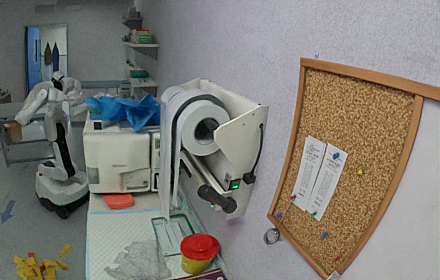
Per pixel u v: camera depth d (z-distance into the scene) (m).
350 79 0.278
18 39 4.314
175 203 0.669
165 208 0.726
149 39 1.877
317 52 0.374
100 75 4.739
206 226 0.888
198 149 0.642
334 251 0.220
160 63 1.853
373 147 0.210
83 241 1.745
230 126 0.537
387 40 0.192
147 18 2.442
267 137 0.549
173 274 0.680
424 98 0.115
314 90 0.375
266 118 0.554
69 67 4.606
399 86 0.163
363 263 0.137
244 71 0.675
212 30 0.897
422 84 0.117
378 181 0.181
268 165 0.530
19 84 4.463
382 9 0.193
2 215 1.810
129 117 1.280
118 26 4.644
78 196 2.118
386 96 0.194
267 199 0.509
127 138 1.172
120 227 0.985
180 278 0.601
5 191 2.259
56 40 7.446
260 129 0.548
